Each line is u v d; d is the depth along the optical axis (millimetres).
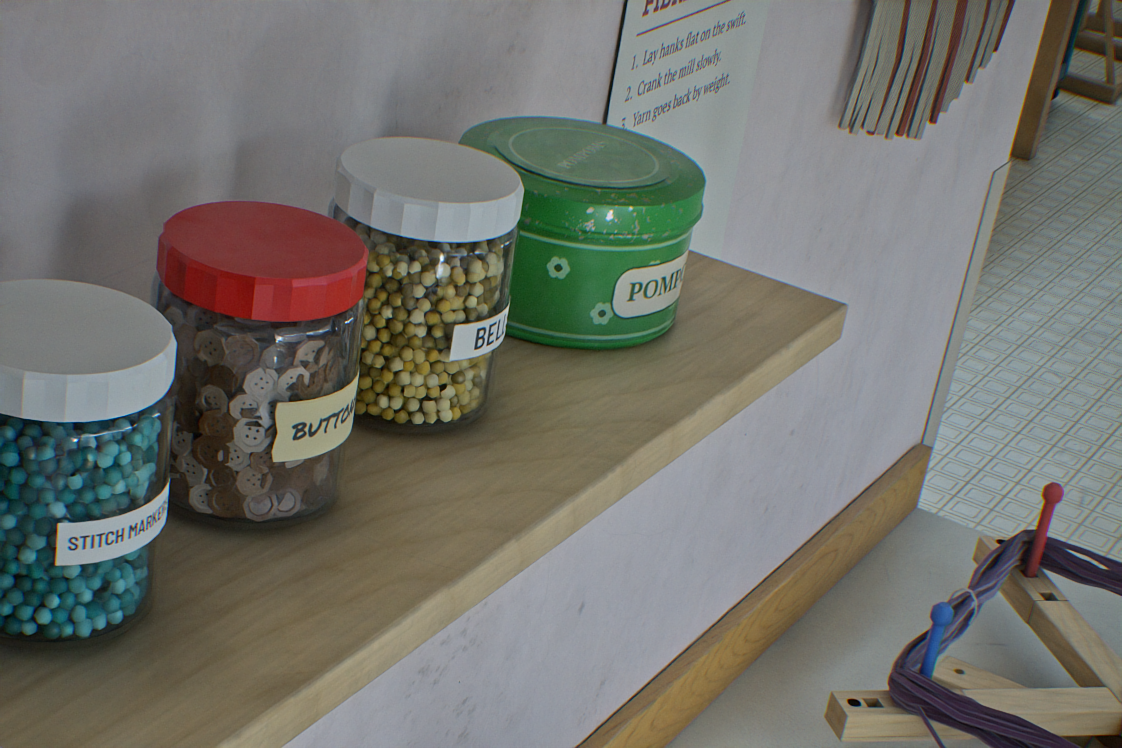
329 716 1294
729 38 1436
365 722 1341
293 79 1016
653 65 1348
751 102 1521
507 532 860
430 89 1129
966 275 2185
